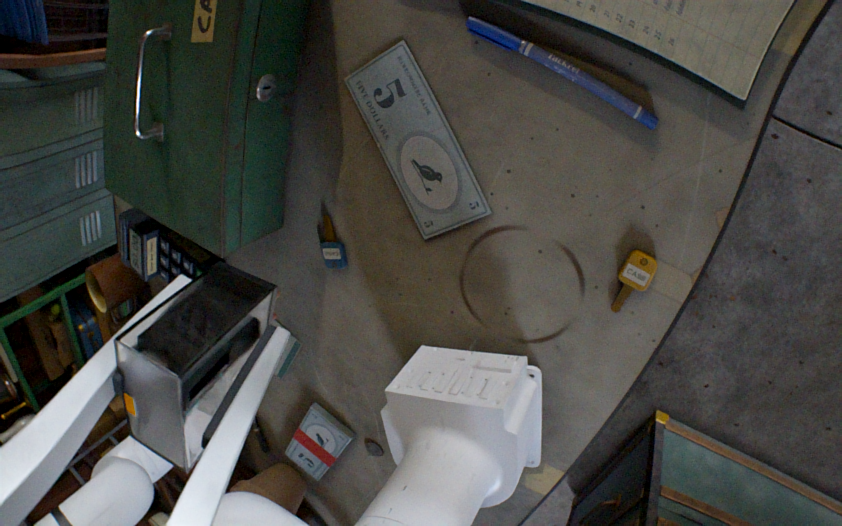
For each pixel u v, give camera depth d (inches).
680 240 11.46
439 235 15.07
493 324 15.45
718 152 9.97
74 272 84.47
